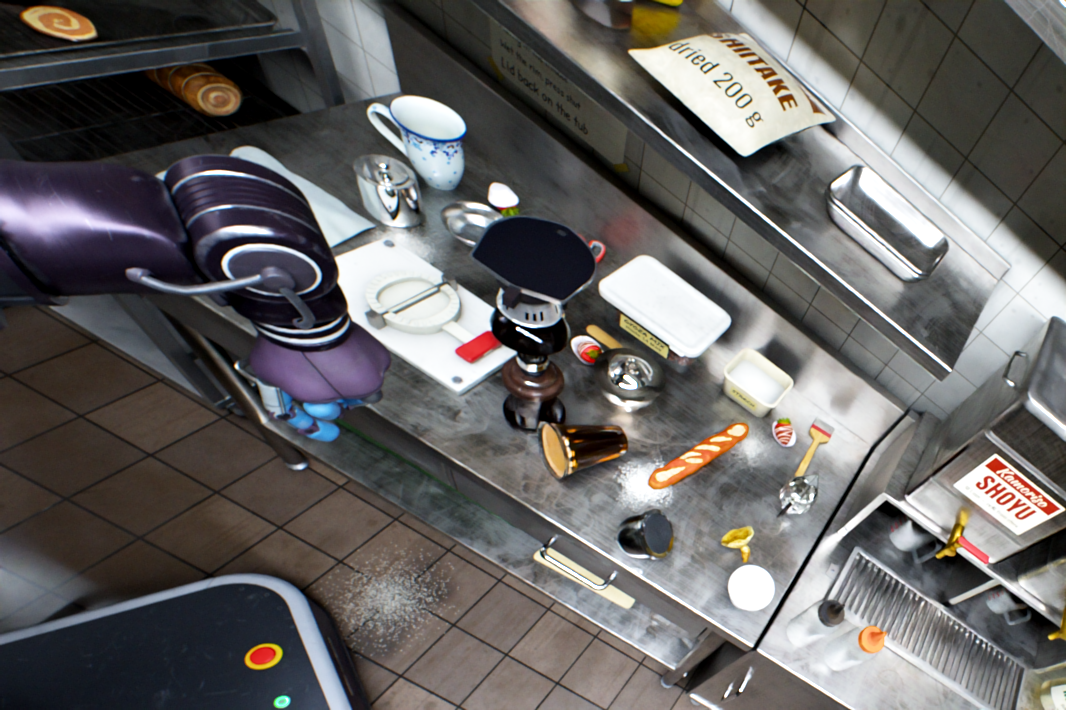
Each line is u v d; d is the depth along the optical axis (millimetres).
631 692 1495
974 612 1206
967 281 831
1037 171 762
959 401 1108
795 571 1022
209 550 1197
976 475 850
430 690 1284
